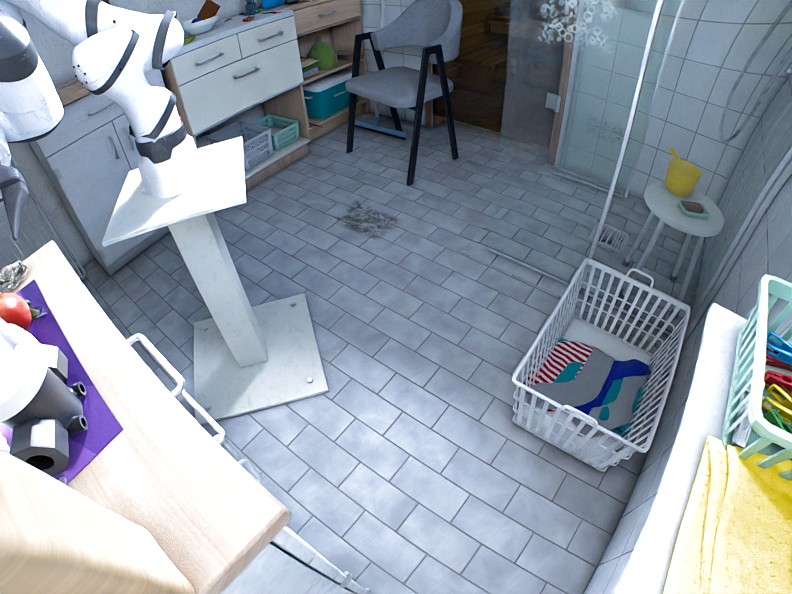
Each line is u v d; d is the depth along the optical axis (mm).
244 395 1313
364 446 1195
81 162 1384
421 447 1184
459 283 1613
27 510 138
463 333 1452
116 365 373
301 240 1844
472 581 921
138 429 325
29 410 268
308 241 1836
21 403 253
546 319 1472
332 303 1580
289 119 2278
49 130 531
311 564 392
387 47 2010
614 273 1270
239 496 287
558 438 1100
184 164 853
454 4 1729
